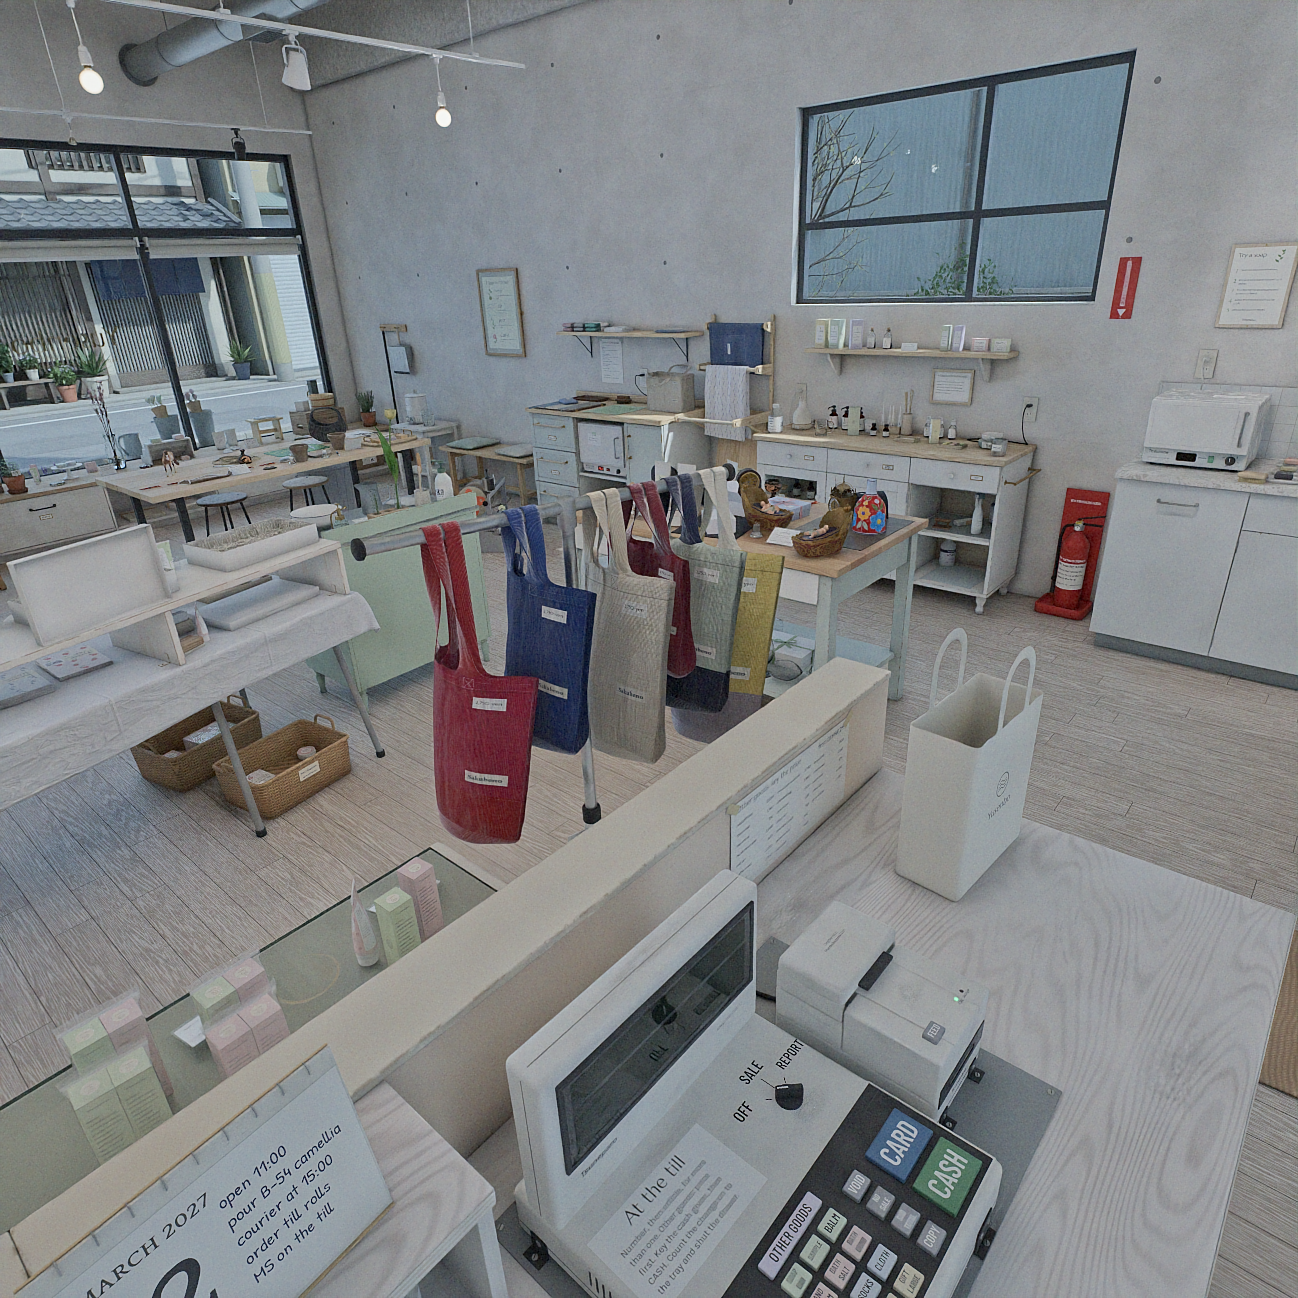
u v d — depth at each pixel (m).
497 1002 0.846
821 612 2.937
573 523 1.359
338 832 2.922
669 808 1.085
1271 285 3.477
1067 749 3.192
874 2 4.098
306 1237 0.593
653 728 1.452
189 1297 0.533
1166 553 3.612
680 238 5.267
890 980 0.915
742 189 4.882
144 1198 0.513
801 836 1.305
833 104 4.455
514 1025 0.876
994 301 4.268
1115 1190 0.808
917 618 4.392
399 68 6.372
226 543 2.868
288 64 3.817
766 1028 0.923
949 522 4.400
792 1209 0.746
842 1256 0.705
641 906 1.006
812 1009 0.913
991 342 4.278
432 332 7.189
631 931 1.002
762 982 1.056
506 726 1.312
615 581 1.407
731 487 3.369
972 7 3.841
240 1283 0.558
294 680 4.050
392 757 3.361
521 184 5.971
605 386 6.102
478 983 0.832
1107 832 2.734
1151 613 3.733
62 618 2.237
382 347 7.739
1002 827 1.230
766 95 4.602
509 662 1.414
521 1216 0.783
